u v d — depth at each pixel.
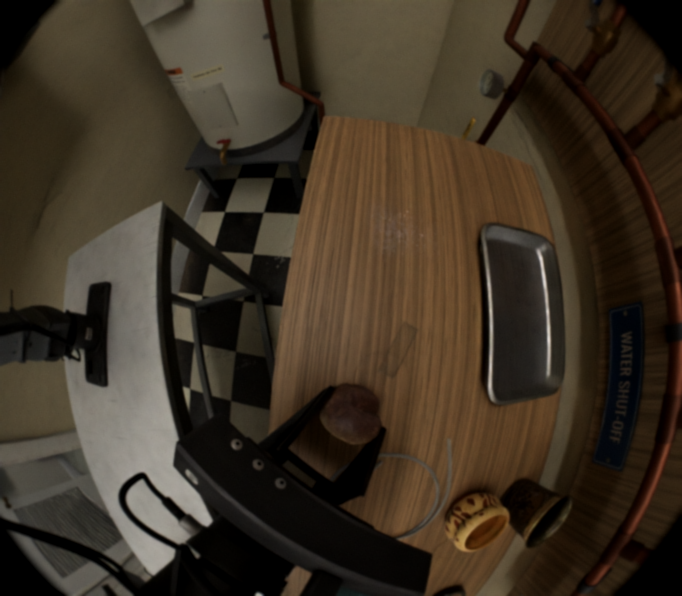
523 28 0.153
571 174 0.194
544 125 0.222
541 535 0.098
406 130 0.282
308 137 1.257
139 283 0.291
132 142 0.543
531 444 0.191
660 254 0.060
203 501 0.223
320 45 0.688
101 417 0.240
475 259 0.240
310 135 1.261
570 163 0.191
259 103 0.634
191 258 1.090
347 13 0.504
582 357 0.191
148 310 0.282
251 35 0.369
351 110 1.100
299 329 0.224
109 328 0.275
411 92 0.908
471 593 0.120
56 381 0.333
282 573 0.060
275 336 1.010
